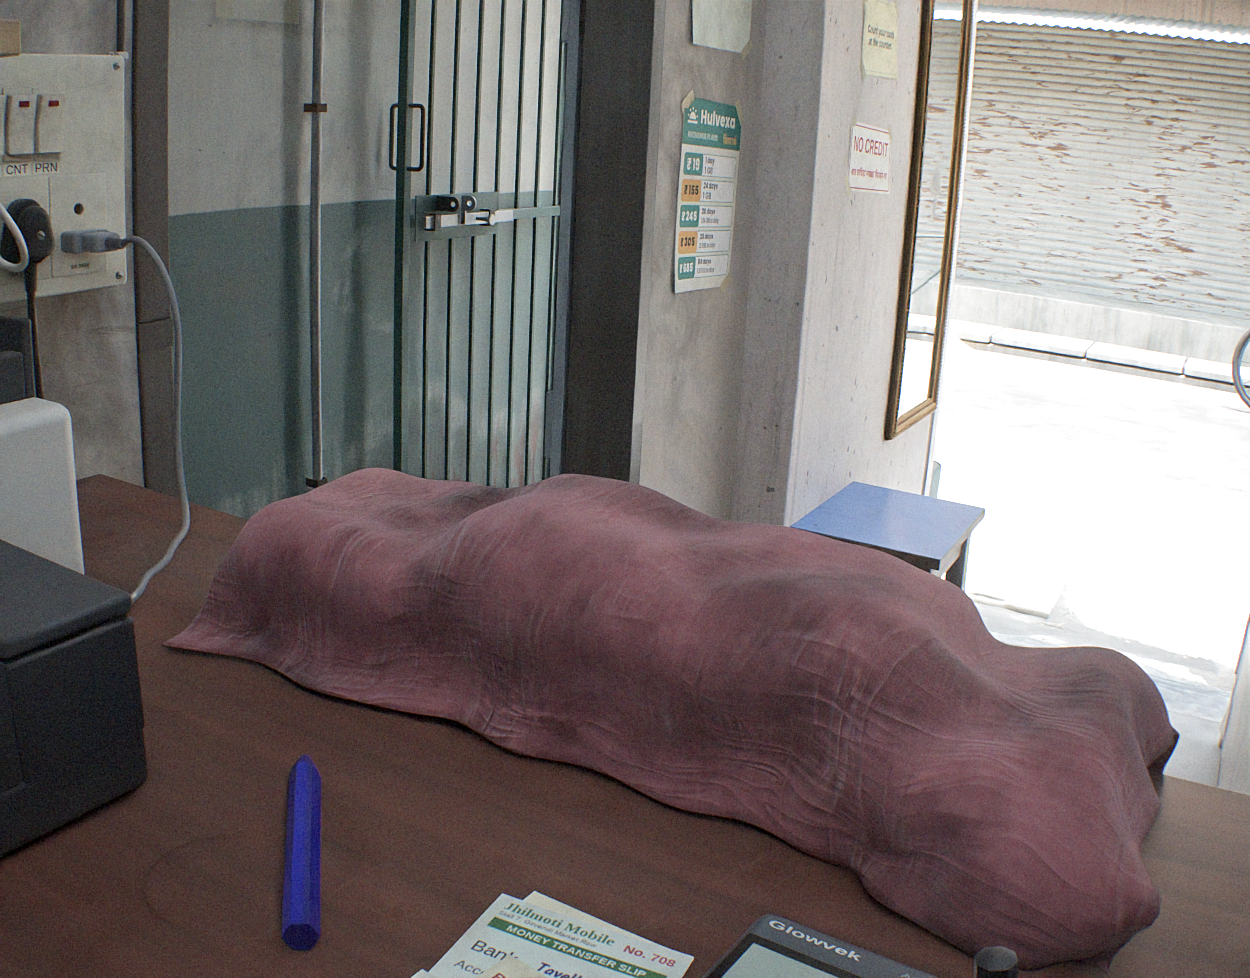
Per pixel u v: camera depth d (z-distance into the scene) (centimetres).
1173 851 44.7
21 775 40.3
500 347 308.4
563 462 173.4
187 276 213.3
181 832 43.7
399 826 45.5
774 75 180.2
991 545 453.5
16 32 51.7
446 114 269.8
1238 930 39.4
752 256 189.7
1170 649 360.2
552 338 330.6
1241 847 44.8
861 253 208.0
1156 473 573.8
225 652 58.3
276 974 36.4
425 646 54.2
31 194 73.4
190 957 36.7
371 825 45.4
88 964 35.7
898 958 38.7
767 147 183.8
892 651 43.5
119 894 39.5
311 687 55.4
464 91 273.7
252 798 46.5
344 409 260.0
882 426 240.0
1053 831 37.8
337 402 257.5
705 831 46.2
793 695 44.2
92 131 76.7
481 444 309.4
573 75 156.5
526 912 40.1
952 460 577.2
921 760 41.1
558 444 171.9
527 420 318.6
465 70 272.3
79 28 77.8
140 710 45.1
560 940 38.7
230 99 212.8
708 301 178.9
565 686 50.7
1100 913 36.4
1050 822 38.0
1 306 77.5
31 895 38.7
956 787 39.7
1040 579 410.1
